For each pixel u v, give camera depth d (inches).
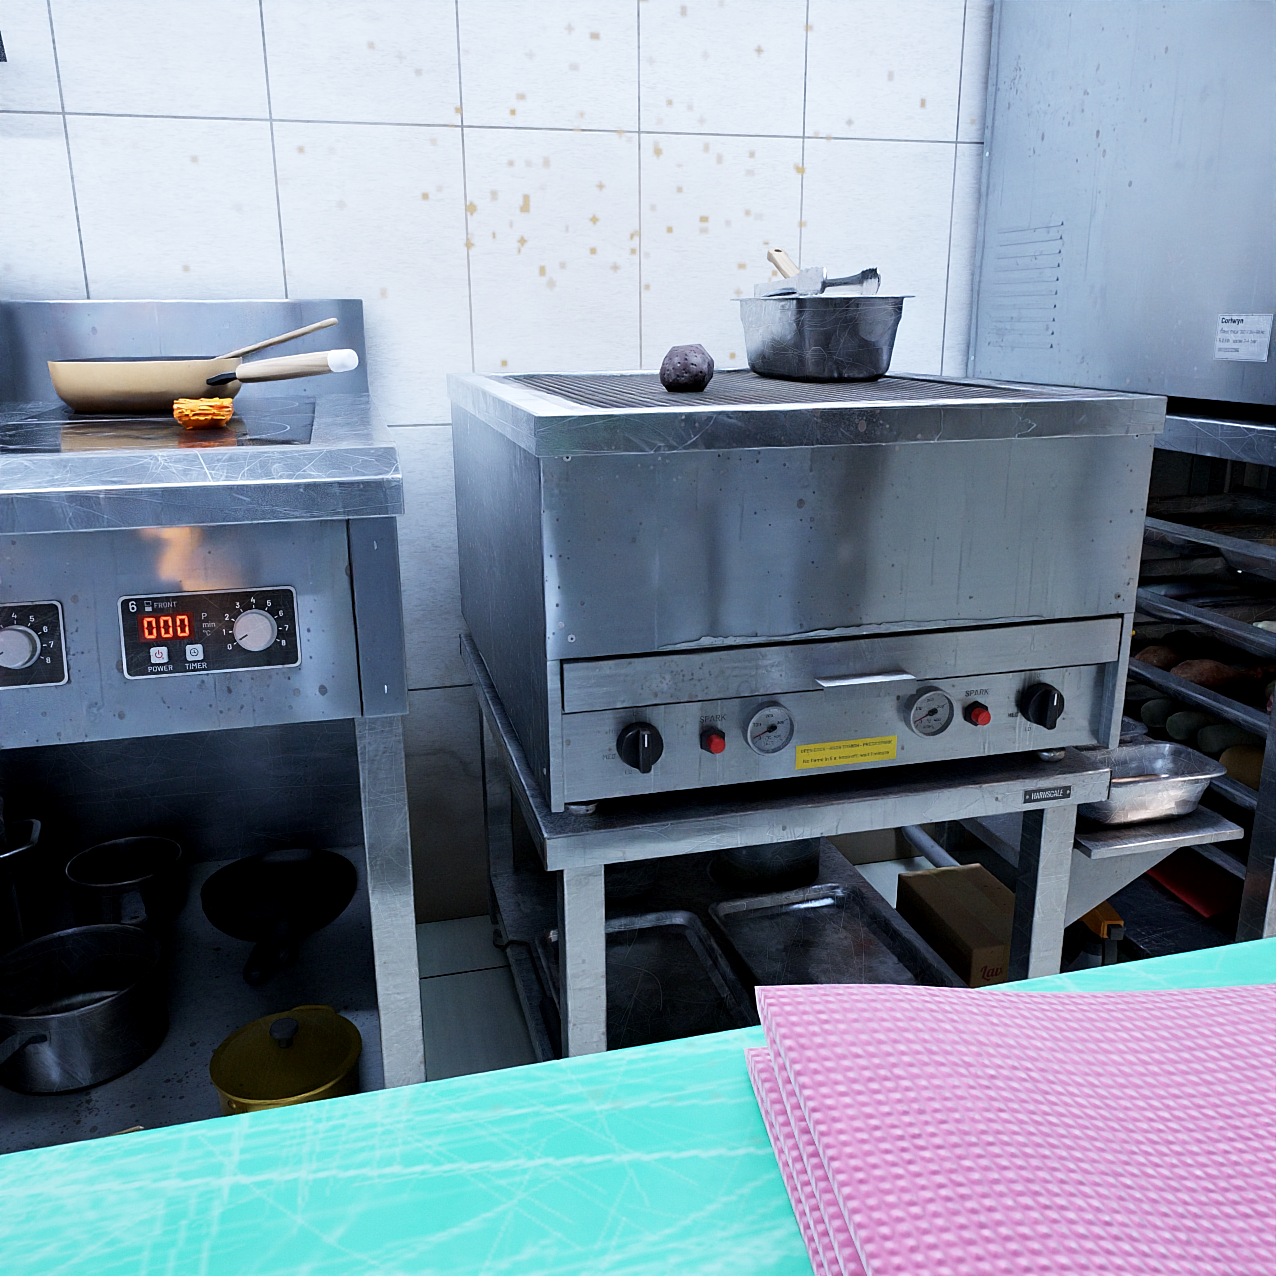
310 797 67.31
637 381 57.32
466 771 70.96
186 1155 4.45
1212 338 51.10
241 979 54.92
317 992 53.81
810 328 52.49
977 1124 3.94
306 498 34.61
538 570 38.12
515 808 72.47
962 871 66.65
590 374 62.65
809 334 52.63
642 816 41.80
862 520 39.50
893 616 40.84
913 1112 3.99
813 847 66.29
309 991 53.90
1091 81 57.64
